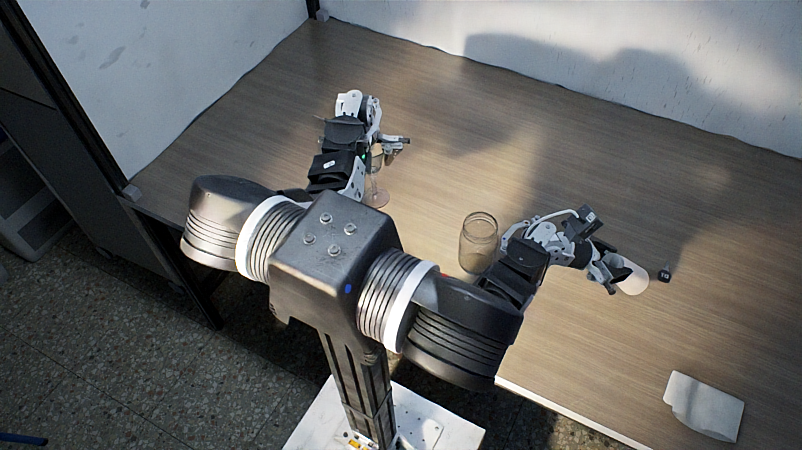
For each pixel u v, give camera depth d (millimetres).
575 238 931
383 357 822
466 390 1742
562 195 1299
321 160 904
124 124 1281
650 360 1051
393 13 1628
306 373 1786
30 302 1964
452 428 1208
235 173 1362
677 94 1389
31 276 2030
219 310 1931
